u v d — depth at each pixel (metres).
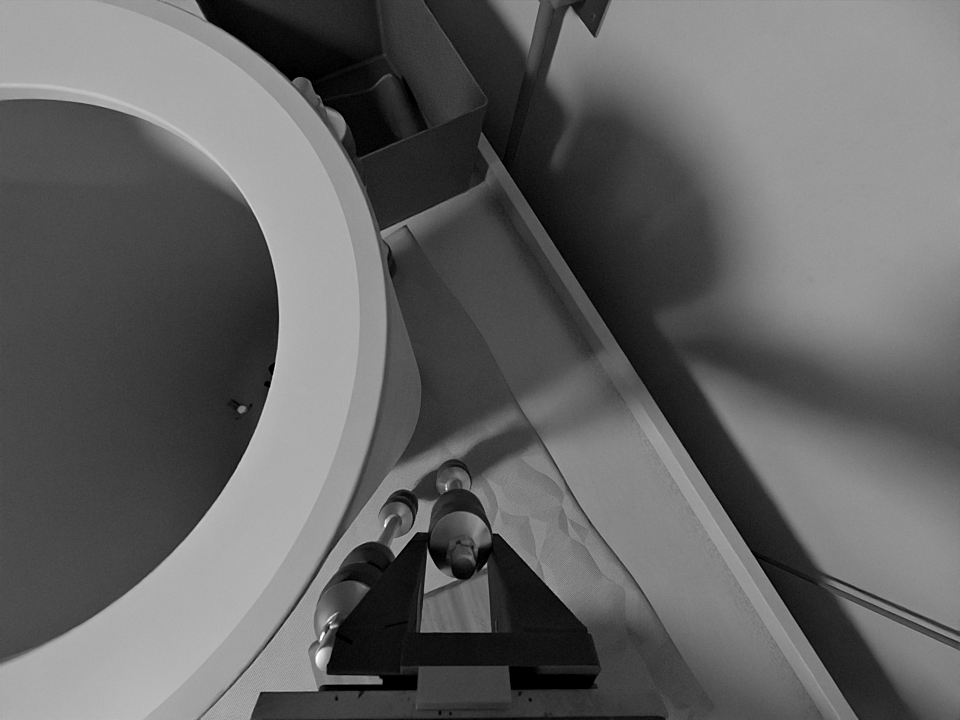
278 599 0.077
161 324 0.253
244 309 0.308
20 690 0.076
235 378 0.348
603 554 0.375
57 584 0.149
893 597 0.365
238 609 0.077
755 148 0.277
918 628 0.333
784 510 0.443
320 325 0.093
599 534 0.378
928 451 0.274
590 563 0.372
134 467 0.228
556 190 0.542
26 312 0.180
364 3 0.412
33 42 0.103
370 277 0.092
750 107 0.267
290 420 0.089
